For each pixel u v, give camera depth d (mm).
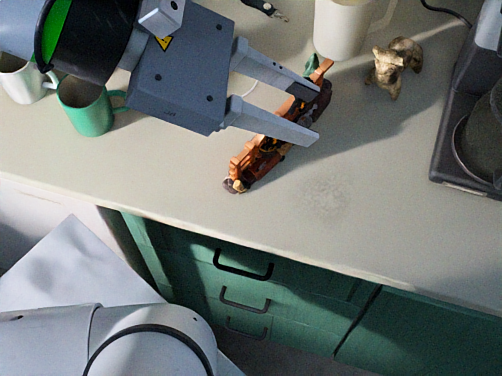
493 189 937
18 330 630
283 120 591
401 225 946
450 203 960
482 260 920
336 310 1206
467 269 914
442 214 952
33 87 1022
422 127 1018
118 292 899
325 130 1020
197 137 1020
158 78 524
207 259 1158
